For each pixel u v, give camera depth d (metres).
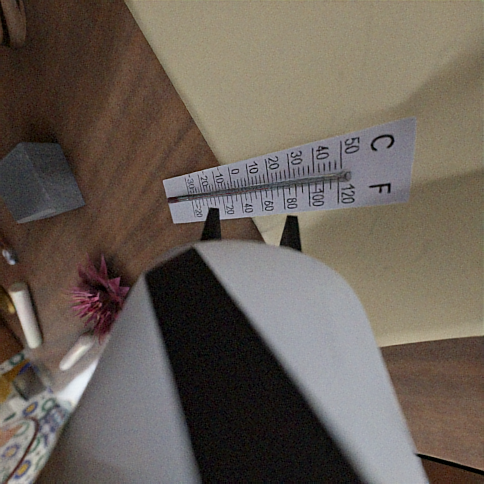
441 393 0.092
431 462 0.139
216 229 0.075
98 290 0.187
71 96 0.144
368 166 0.075
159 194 0.135
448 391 0.091
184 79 0.100
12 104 0.183
